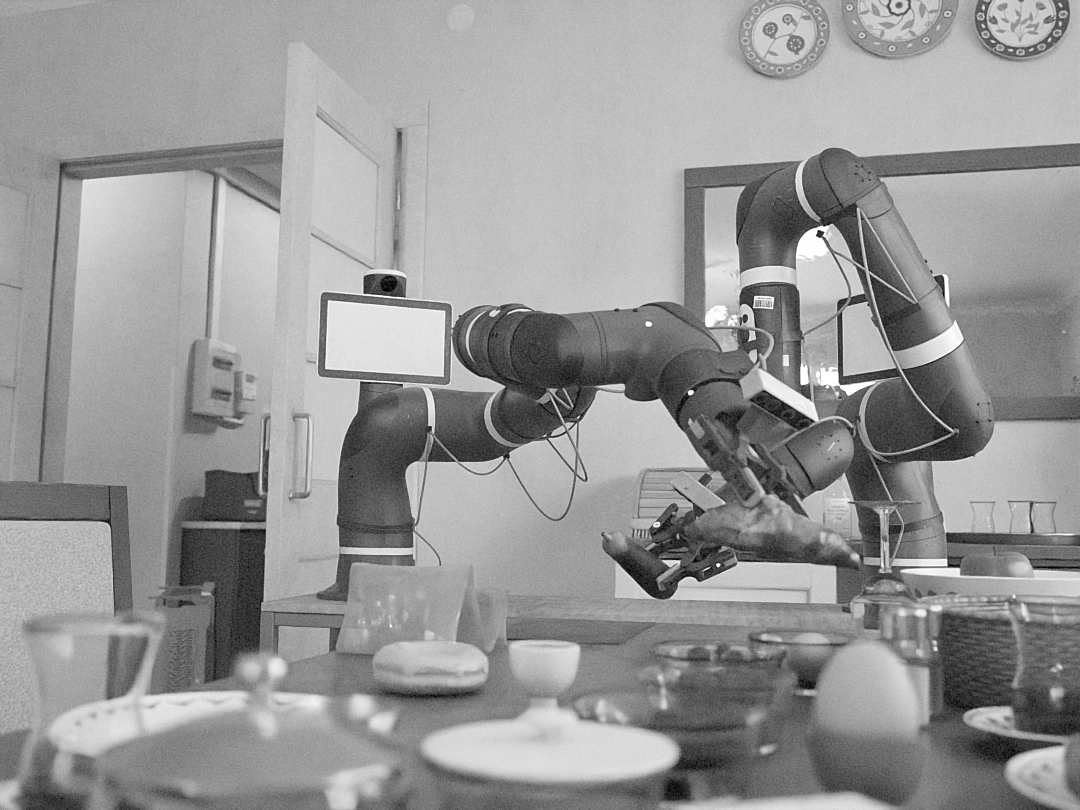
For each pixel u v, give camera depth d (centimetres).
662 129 315.0
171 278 506.0
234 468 548.3
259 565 511.2
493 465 317.5
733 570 250.0
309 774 31.8
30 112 377.4
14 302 352.2
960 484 282.7
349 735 35.0
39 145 373.0
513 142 327.0
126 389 506.0
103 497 157.4
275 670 35.3
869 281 145.4
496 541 314.7
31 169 357.8
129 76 367.6
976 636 80.4
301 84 272.6
